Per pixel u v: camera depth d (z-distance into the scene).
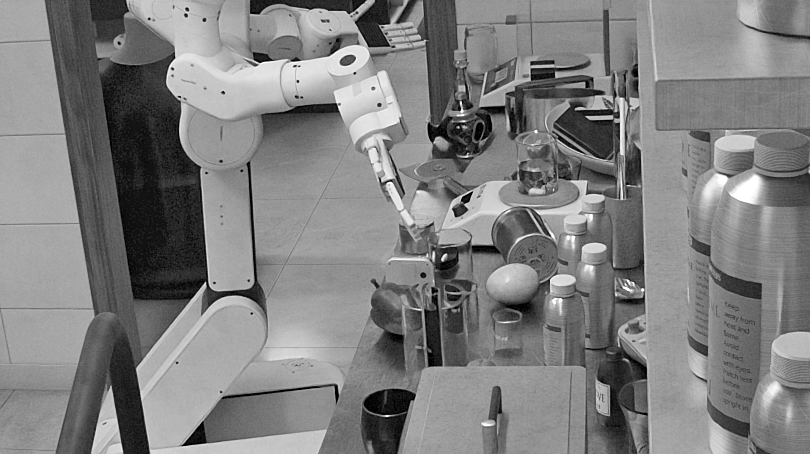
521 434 1.562
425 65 6.891
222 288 2.888
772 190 0.903
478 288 2.315
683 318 1.189
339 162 5.680
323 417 3.202
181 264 4.544
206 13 2.479
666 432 1.023
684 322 1.182
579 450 1.528
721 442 0.974
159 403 2.919
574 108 2.866
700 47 0.723
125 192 4.492
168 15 2.858
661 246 1.330
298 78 2.473
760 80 0.670
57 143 3.758
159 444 2.953
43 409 3.946
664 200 1.436
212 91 2.496
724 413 0.961
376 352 2.130
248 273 2.883
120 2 6.232
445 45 3.508
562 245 2.165
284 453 2.903
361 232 4.989
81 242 3.860
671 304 1.215
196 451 2.932
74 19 3.621
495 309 2.238
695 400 1.062
